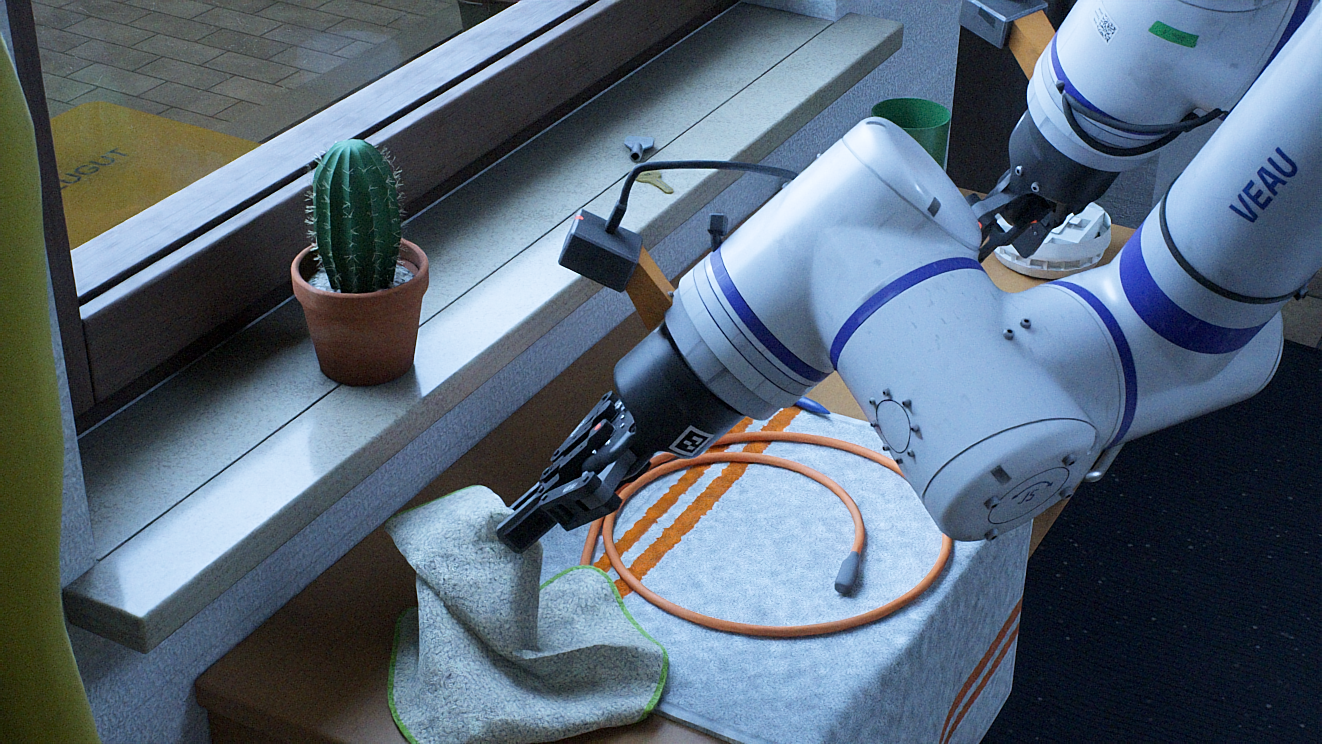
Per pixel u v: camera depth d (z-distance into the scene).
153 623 1.116
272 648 1.293
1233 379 1.132
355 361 1.307
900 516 1.421
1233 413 3.106
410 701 1.234
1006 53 2.882
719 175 1.627
